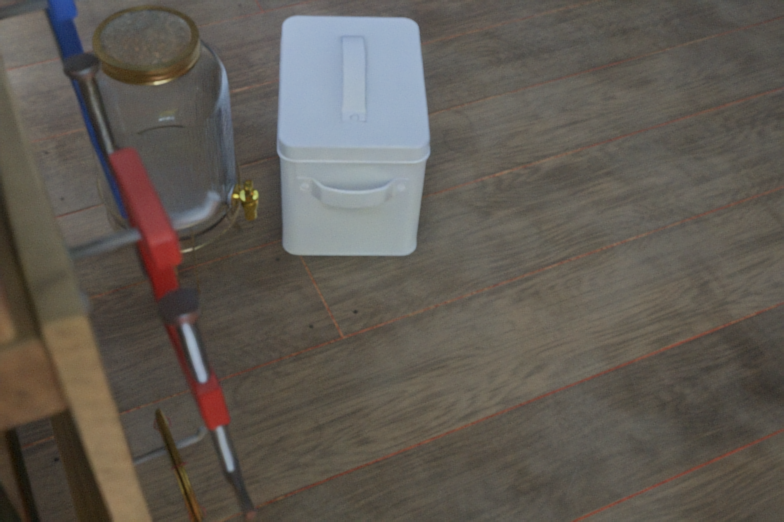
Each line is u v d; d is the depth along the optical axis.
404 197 1.185
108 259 1.242
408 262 1.264
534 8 1.628
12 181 0.315
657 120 1.465
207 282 1.226
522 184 1.365
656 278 1.268
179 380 1.133
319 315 1.203
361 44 1.165
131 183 0.390
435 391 1.142
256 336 1.178
